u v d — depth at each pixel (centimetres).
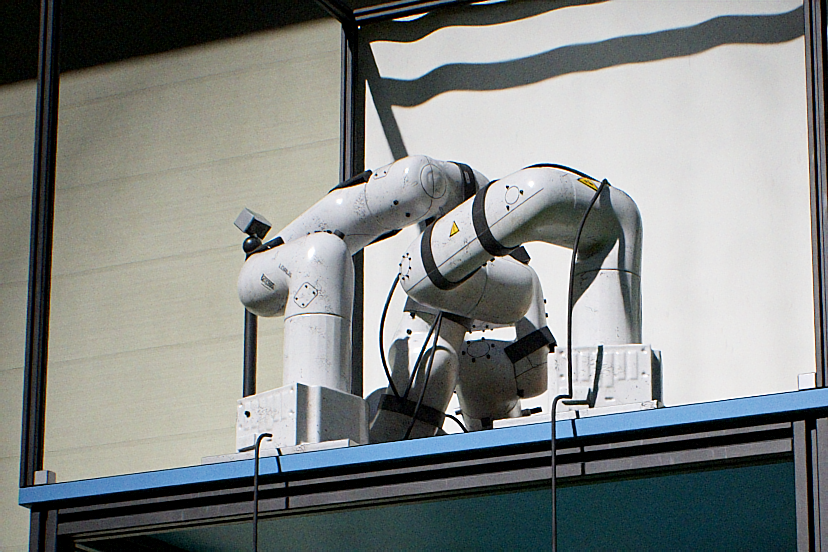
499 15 362.9
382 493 261.7
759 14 345.4
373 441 289.2
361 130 367.9
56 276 400.2
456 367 287.8
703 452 247.3
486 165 358.0
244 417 275.2
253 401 274.7
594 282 263.2
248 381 323.9
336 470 264.7
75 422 392.3
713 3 348.1
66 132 405.7
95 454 389.3
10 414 398.1
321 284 278.2
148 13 403.8
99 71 405.5
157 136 397.6
